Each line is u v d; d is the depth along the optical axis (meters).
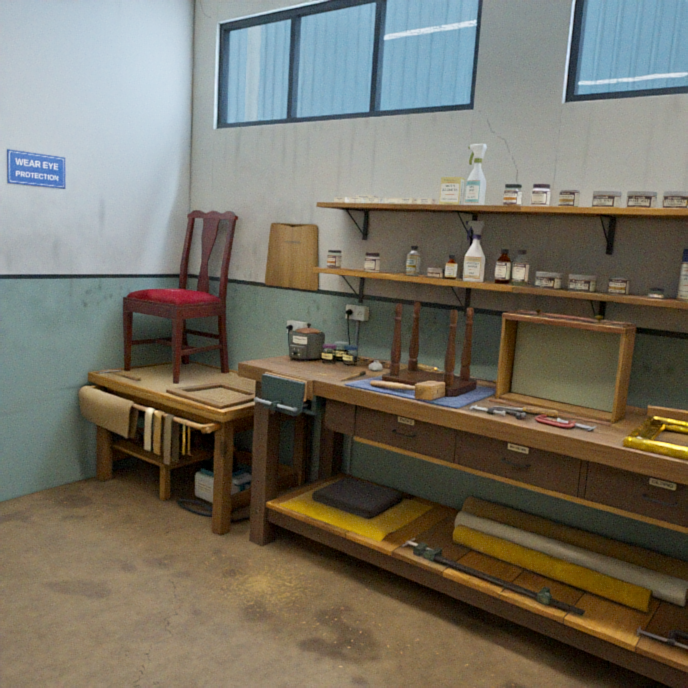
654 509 2.055
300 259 3.613
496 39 2.854
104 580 2.728
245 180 3.827
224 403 3.159
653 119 2.510
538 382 2.615
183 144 4.031
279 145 3.648
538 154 2.786
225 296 3.840
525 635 2.520
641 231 2.569
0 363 3.328
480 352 3.022
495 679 2.251
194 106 4.033
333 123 3.414
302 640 2.403
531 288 2.627
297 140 3.568
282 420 3.470
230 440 3.154
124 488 3.702
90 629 2.392
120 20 3.589
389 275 3.025
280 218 3.689
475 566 2.574
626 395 2.408
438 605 2.693
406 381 2.665
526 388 2.649
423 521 2.964
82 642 2.315
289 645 2.369
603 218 2.650
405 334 3.257
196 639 2.371
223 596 2.663
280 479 3.524
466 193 2.845
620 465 2.049
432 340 3.168
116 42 3.588
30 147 3.299
